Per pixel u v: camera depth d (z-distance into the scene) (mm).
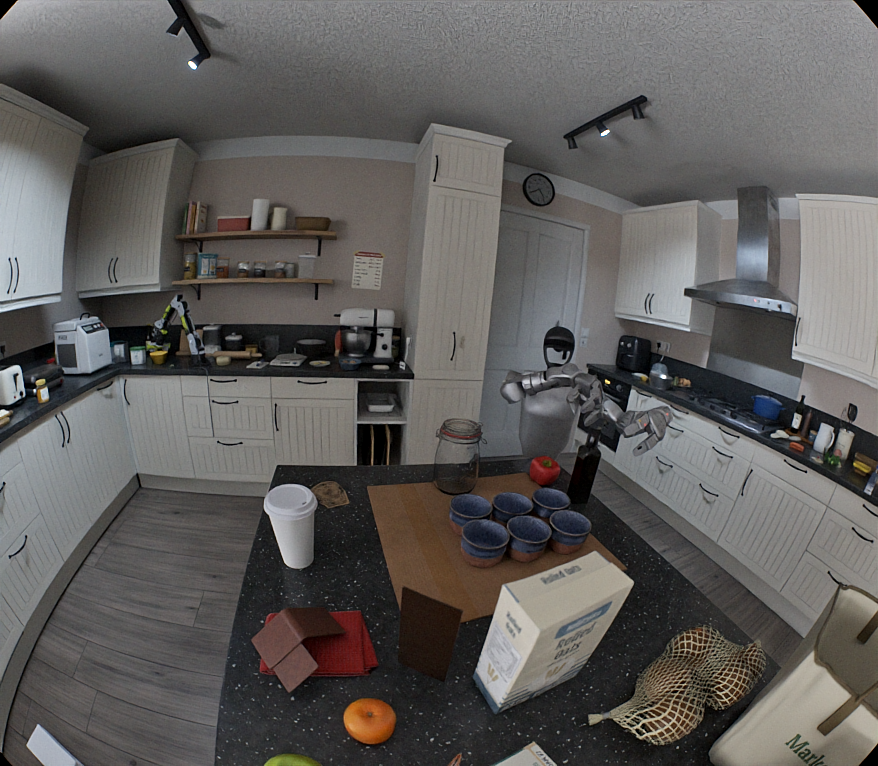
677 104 1053
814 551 913
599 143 1777
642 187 2322
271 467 2056
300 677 315
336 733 268
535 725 292
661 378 2313
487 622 479
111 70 626
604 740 249
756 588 1262
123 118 1108
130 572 1193
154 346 1850
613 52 855
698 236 2006
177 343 2204
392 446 2796
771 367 1731
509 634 301
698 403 1975
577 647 314
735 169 1405
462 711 320
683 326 2252
